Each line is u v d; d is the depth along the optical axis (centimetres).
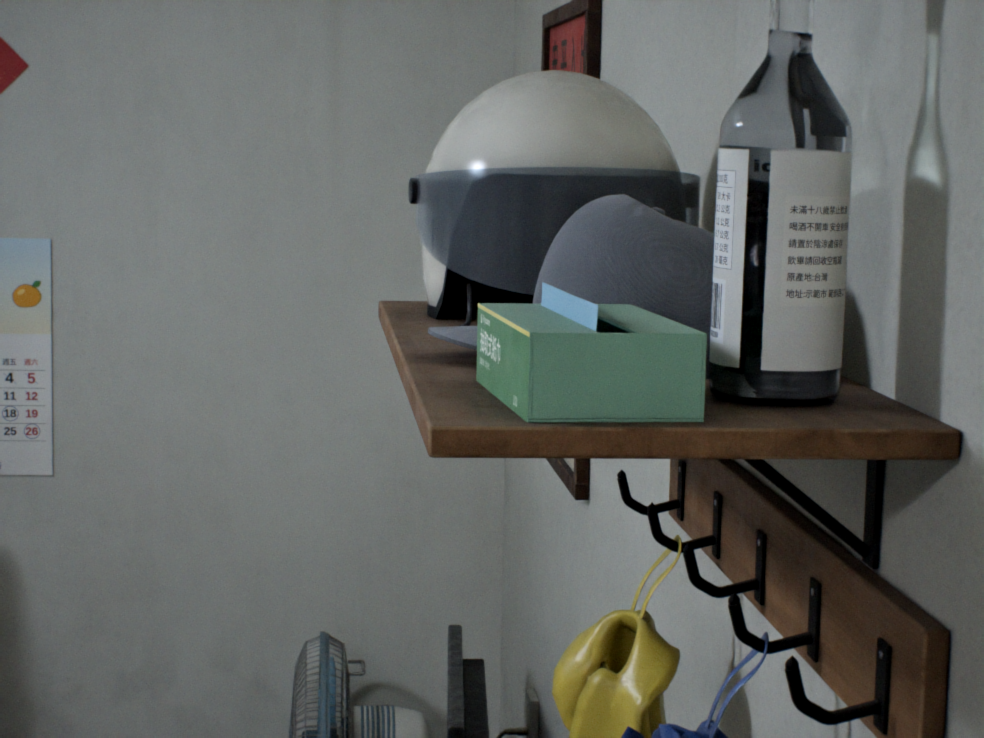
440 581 369.7
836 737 136.6
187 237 357.0
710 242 134.4
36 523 360.9
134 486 361.8
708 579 180.9
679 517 184.4
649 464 212.7
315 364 362.2
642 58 219.5
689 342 110.4
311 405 363.1
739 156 117.1
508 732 312.9
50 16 349.7
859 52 132.5
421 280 362.2
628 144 161.7
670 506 184.2
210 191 356.4
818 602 134.4
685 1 194.5
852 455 110.1
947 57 114.1
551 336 109.1
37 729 365.7
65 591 363.0
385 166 358.9
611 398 110.1
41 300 355.4
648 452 109.0
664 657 163.7
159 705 367.4
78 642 364.4
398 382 364.2
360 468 365.5
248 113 355.3
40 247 354.2
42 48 350.2
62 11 349.8
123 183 354.7
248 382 361.4
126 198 355.0
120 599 364.2
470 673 304.1
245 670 368.2
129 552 363.2
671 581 199.2
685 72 194.2
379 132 358.0
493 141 161.9
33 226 354.0
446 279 165.4
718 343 119.6
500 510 369.1
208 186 356.2
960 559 111.1
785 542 144.6
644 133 163.9
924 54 118.4
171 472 362.1
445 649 371.5
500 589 371.0
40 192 353.4
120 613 364.5
